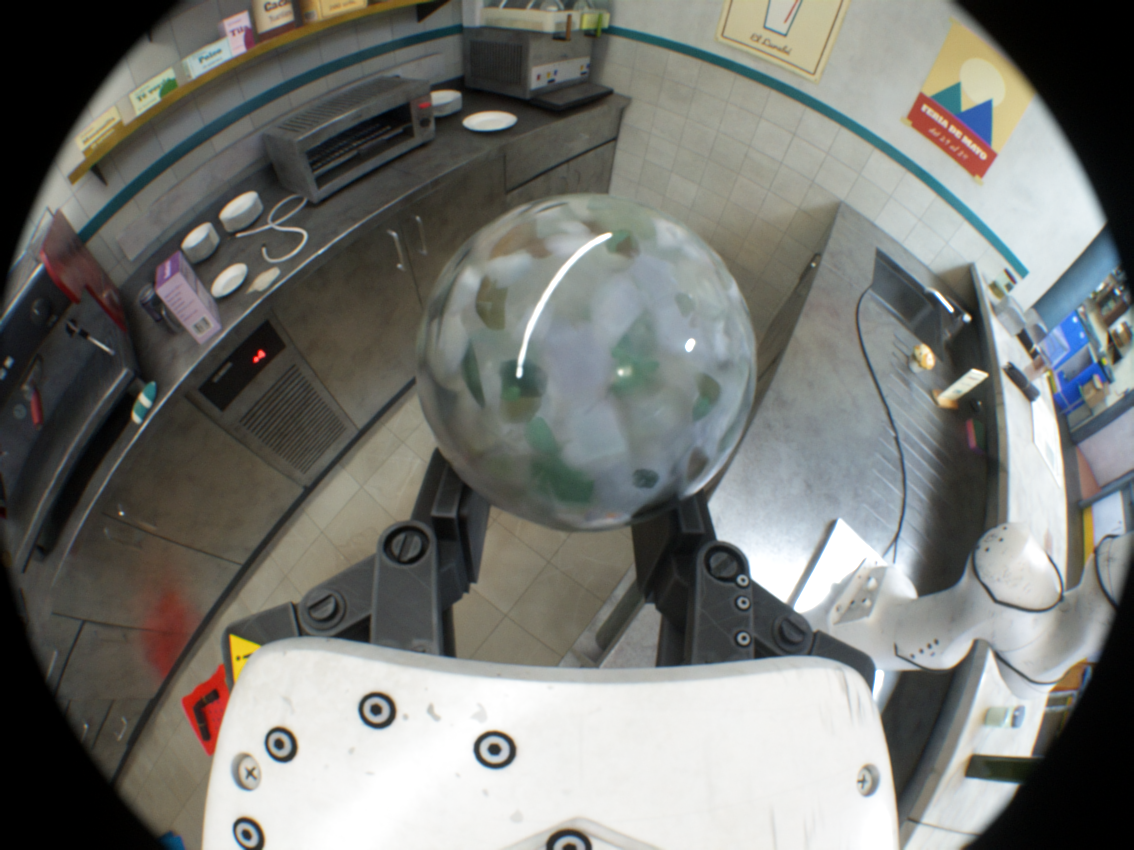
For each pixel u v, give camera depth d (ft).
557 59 3.810
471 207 4.019
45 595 1.084
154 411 1.957
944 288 3.521
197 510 2.835
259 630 0.192
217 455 2.847
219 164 2.403
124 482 1.907
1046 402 2.117
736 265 5.939
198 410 2.444
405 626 0.197
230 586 3.912
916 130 2.542
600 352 0.166
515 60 3.599
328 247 2.731
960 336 3.117
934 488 2.200
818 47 2.556
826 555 1.905
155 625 2.583
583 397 0.170
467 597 4.416
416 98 2.932
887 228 3.759
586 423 0.174
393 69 3.249
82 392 1.629
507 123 3.783
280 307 2.746
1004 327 2.471
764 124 3.862
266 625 0.196
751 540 1.978
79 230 1.400
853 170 3.538
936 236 3.283
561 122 3.986
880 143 3.006
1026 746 0.763
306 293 2.913
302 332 3.124
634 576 4.246
